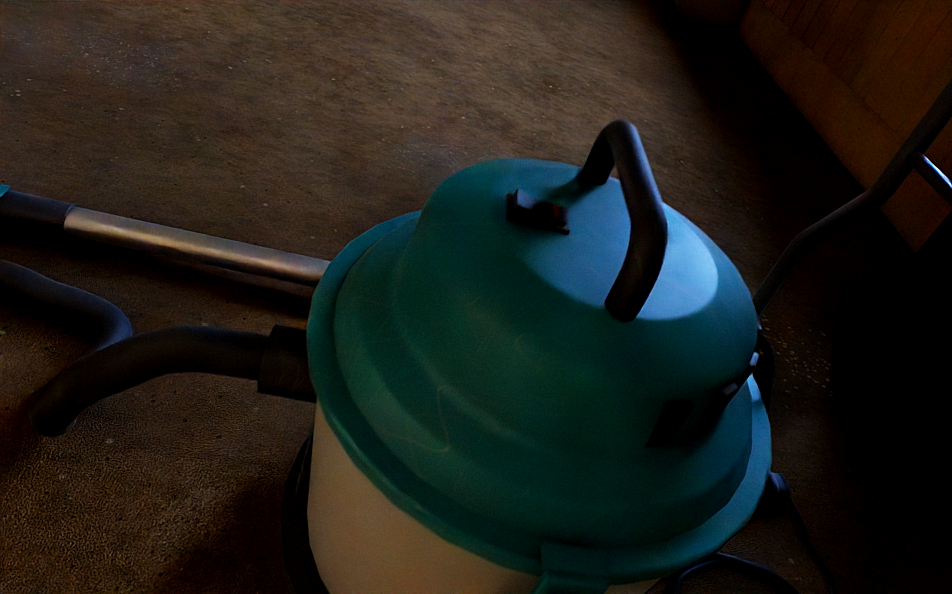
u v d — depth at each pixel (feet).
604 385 1.027
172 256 2.546
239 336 1.435
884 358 3.275
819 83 6.596
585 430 1.073
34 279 2.219
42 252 2.455
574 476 1.087
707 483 1.180
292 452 2.132
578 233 1.235
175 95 3.561
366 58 4.655
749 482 1.298
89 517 1.792
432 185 3.621
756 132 5.906
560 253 1.166
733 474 1.242
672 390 1.057
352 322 1.247
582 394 1.037
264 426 2.175
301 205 3.144
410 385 1.139
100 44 3.743
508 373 1.057
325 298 1.345
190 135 3.316
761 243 4.254
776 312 3.663
